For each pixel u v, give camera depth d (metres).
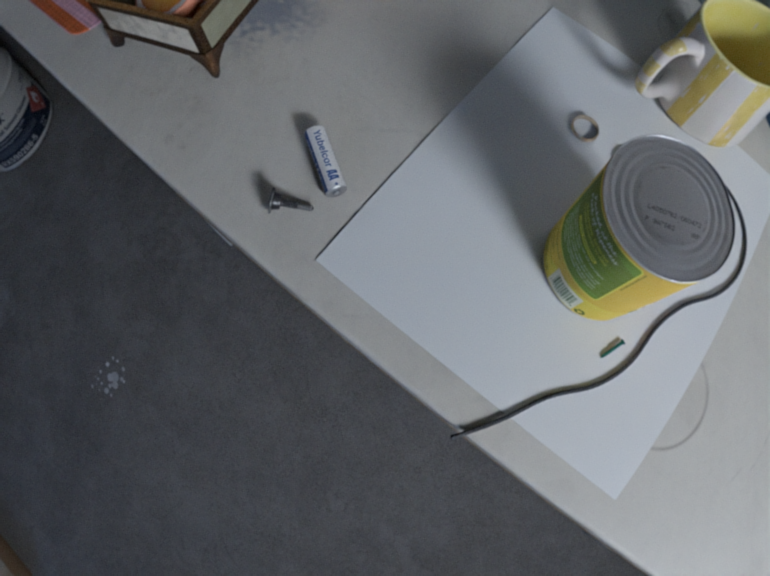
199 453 1.088
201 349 1.149
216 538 1.037
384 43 0.353
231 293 1.182
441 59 0.349
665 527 0.265
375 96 0.341
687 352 0.292
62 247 1.221
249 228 0.318
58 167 1.285
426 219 0.316
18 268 1.209
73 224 1.237
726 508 0.265
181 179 0.328
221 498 1.062
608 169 0.214
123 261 1.207
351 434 1.098
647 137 0.219
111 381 1.130
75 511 1.045
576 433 0.282
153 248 1.214
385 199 0.320
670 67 0.309
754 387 0.285
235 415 1.111
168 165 0.331
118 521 1.042
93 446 1.089
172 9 0.309
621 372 0.287
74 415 1.108
